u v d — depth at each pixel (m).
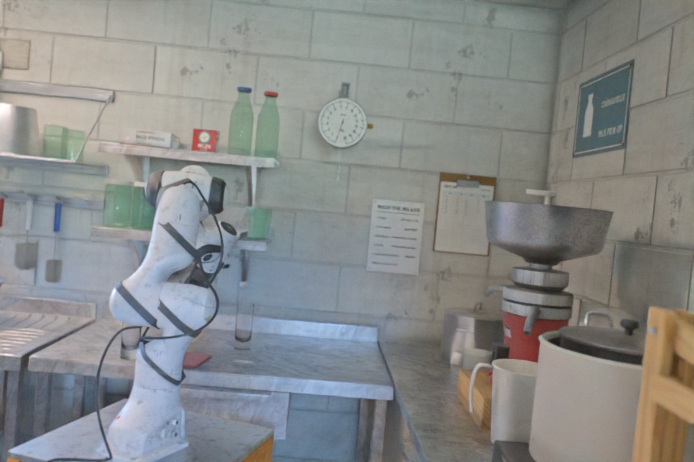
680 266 1.520
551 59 2.492
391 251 2.494
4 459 1.872
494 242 1.633
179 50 2.431
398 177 2.486
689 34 1.569
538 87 2.494
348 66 2.460
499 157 2.503
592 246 1.540
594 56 2.145
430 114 2.481
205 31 2.432
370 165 2.481
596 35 2.144
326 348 2.308
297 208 2.475
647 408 0.856
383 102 2.472
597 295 1.957
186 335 1.453
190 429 1.603
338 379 1.908
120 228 2.223
